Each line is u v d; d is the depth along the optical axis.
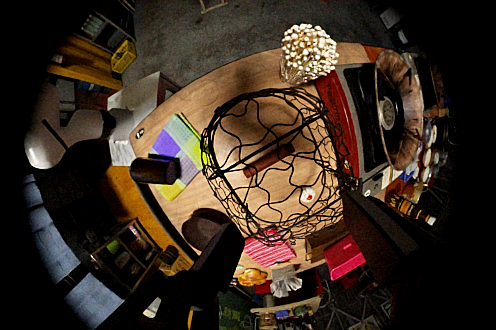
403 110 0.110
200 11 0.571
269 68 0.210
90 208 1.115
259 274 0.386
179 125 0.247
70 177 0.789
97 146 1.121
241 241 0.065
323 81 0.172
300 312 0.626
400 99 0.106
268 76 0.217
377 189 0.180
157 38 0.672
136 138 0.276
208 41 0.723
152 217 1.026
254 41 0.713
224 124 0.256
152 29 0.611
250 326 1.202
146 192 1.054
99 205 1.574
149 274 0.877
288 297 0.986
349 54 0.163
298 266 0.397
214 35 0.699
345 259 0.192
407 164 0.108
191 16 0.593
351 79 0.125
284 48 0.113
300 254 0.368
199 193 0.310
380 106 0.125
